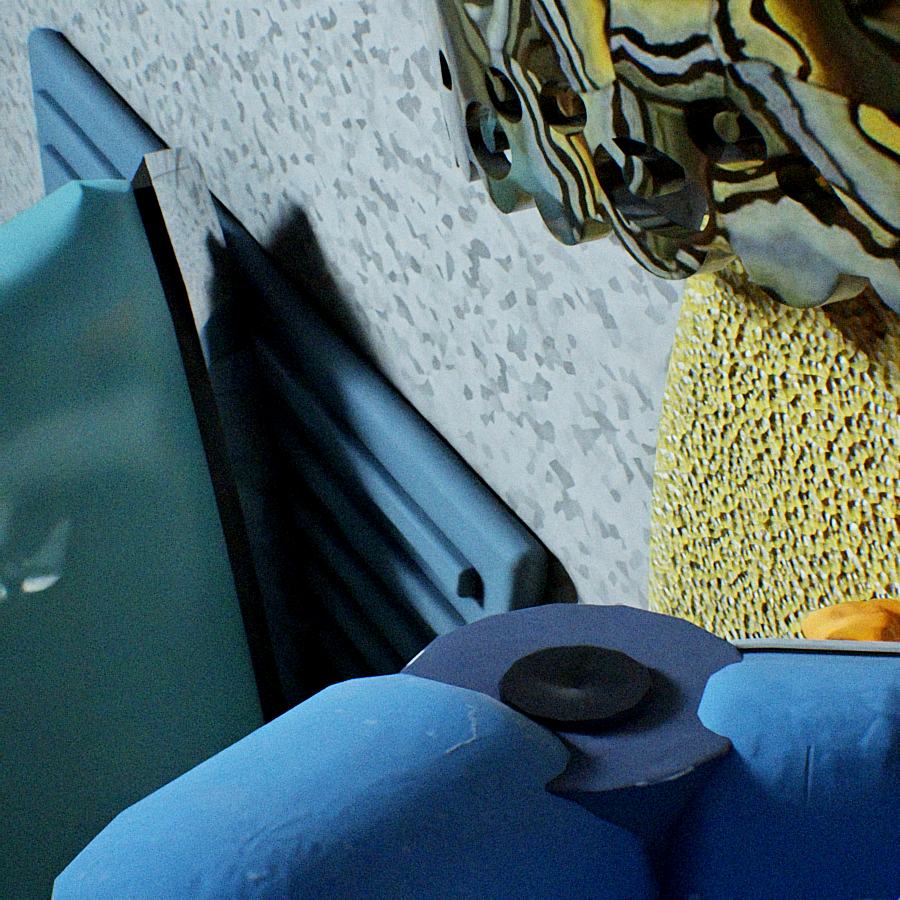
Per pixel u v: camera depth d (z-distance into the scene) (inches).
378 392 10.86
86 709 12.46
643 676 3.12
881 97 5.74
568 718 3.04
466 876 2.83
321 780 2.89
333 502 11.53
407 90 9.53
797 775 2.97
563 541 9.88
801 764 2.98
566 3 6.59
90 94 13.06
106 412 11.56
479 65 7.40
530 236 9.02
